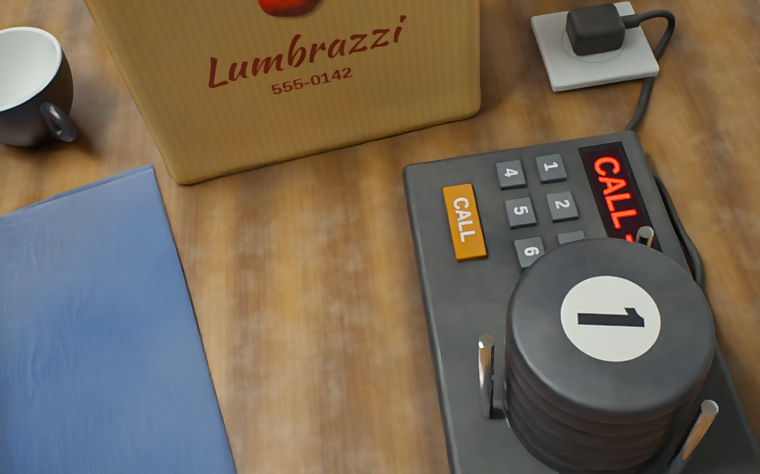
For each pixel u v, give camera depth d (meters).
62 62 0.645
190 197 0.634
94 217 0.630
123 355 0.557
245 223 0.613
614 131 0.623
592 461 0.424
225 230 0.611
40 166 0.671
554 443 0.422
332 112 0.611
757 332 0.516
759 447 0.476
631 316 0.395
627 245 0.418
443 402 0.485
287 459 0.504
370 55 0.574
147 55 0.534
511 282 0.524
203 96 0.573
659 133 0.617
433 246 0.546
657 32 0.678
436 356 0.502
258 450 0.510
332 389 0.528
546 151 0.580
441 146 0.634
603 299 0.402
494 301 0.517
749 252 0.550
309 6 0.531
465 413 0.478
